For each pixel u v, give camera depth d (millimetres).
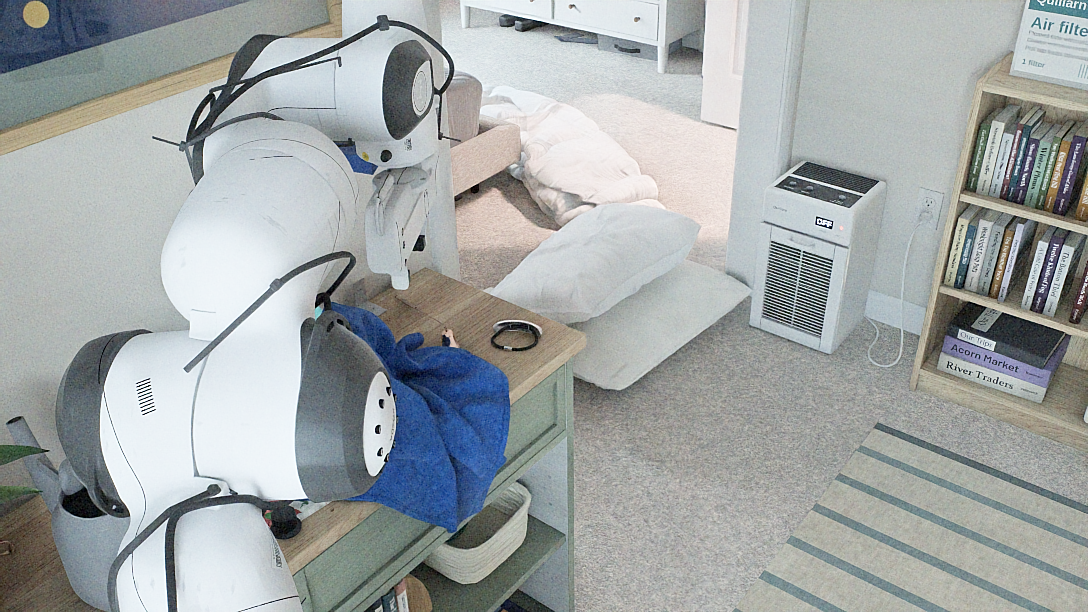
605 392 2698
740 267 3072
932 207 2705
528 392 1477
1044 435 2496
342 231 697
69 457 613
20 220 1130
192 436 595
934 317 2568
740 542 2221
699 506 2321
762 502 2327
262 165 657
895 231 2815
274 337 616
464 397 1390
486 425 1360
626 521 2285
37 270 1166
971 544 2190
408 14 939
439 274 1688
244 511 603
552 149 3689
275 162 664
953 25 2461
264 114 763
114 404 602
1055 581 2093
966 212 2413
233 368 603
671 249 2760
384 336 1401
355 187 731
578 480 2405
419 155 1018
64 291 1203
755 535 2238
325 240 666
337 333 627
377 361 639
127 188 1227
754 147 2848
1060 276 2303
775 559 2169
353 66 878
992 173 2305
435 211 1692
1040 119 2263
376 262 1013
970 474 2383
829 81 2740
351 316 1330
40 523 1200
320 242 659
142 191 1245
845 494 2336
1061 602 2045
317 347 608
